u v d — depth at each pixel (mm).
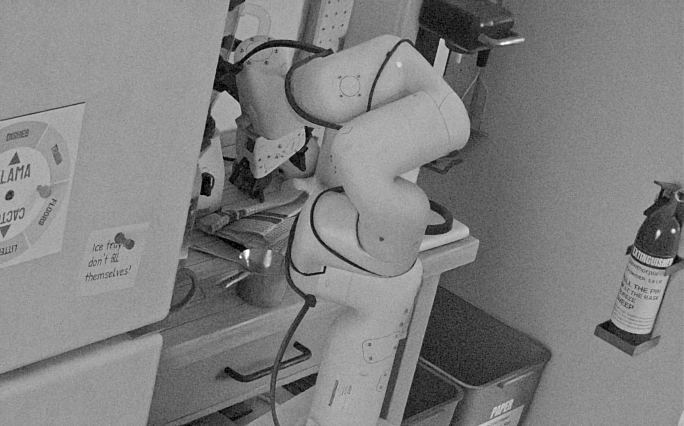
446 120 2285
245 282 2774
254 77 2623
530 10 3760
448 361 4041
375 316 2533
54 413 2103
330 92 2343
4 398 2029
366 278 2512
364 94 2351
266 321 2775
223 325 2717
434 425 3622
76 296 2040
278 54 2641
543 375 3933
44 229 1951
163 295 2154
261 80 2619
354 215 2421
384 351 2565
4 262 1928
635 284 3624
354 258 2425
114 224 2033
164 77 1985
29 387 2053
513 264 3924
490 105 3877
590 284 3804
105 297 2078
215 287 2812
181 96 2019
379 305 2524
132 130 1986
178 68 1995
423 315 3170
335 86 2342
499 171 3897
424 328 3192
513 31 2925
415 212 2320
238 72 2631
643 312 3642
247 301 2785
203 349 2690
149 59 1955
